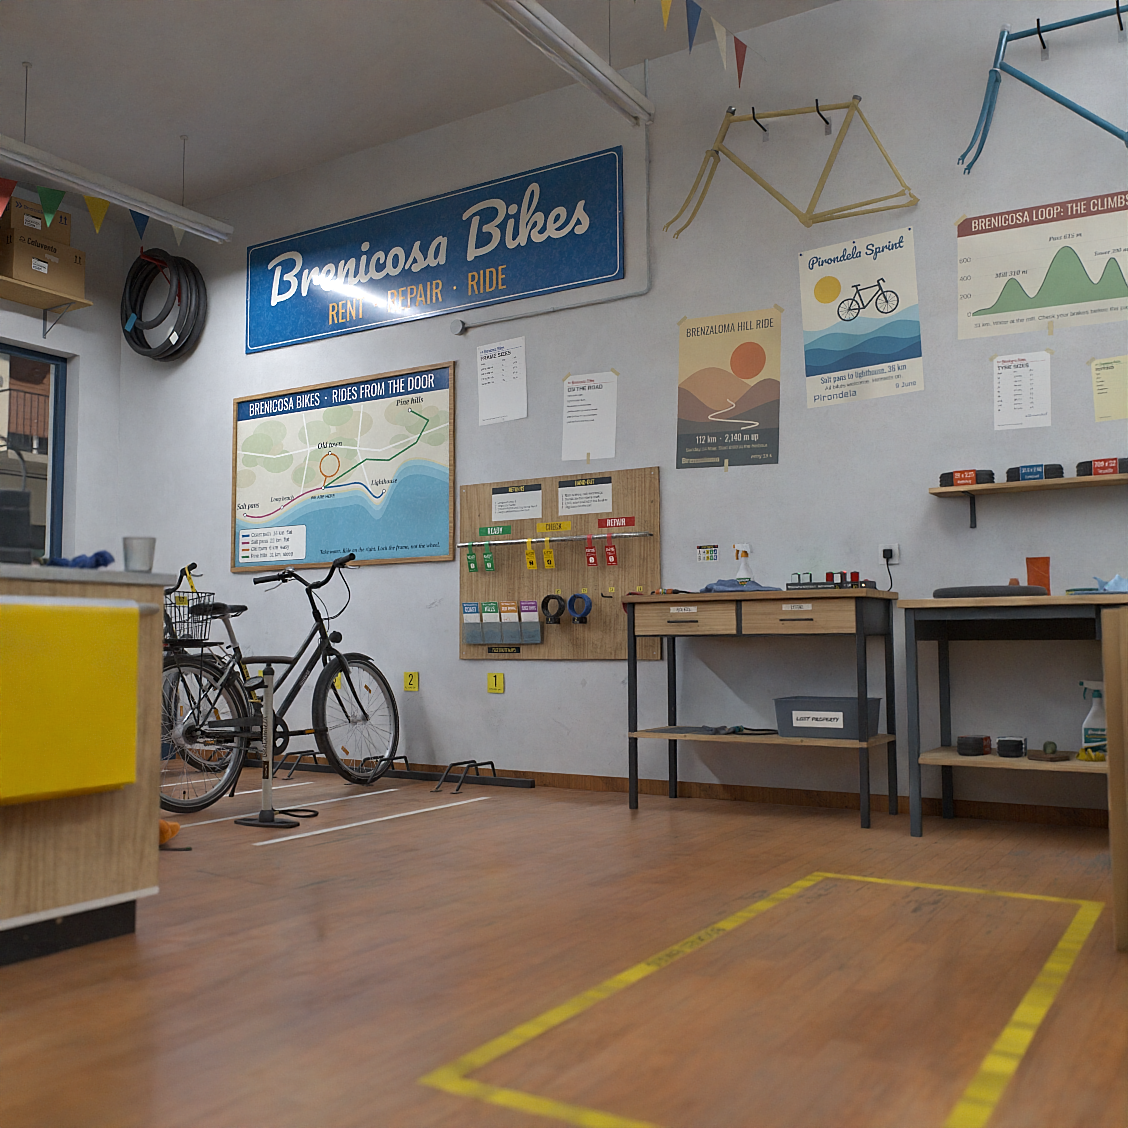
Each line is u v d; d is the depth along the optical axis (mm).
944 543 4529
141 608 2674
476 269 5856
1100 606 3757
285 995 2239
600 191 5479
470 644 5733
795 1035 1995
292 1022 2079
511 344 5725
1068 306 4333
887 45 4775
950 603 3958
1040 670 4311
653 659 5176
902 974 2356
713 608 4574
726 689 4992
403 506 6035
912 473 4613
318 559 6343
